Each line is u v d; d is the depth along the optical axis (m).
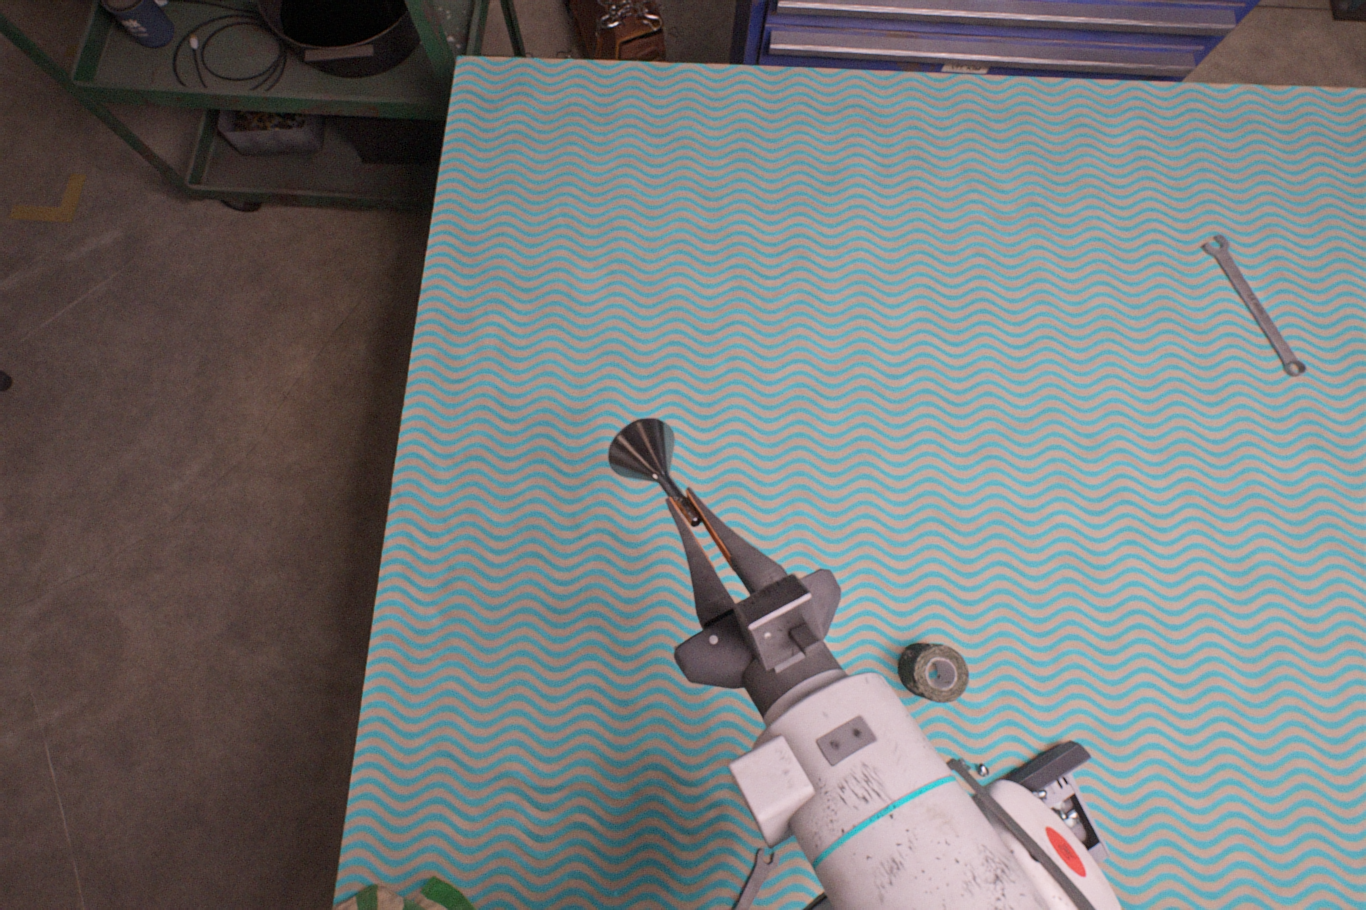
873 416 0.850
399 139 1.587
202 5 1.397
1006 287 0.891
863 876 0.366
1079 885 0.406
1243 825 0.739
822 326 0.879
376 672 0.782
